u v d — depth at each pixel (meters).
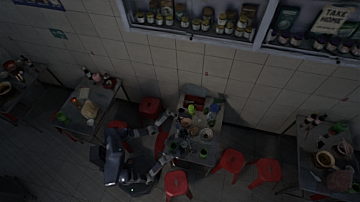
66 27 2.094
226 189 2.555
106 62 2.463
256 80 2.041
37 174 2.696
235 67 1.958
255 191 2.535
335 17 1.109
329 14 1.104
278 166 2.279
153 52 2.082
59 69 2.940
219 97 2.479
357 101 1.918
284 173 2.655
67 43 2.333
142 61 2.260
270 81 1.997
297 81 1.899
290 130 2.717
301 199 2.472
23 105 3.355
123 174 1.576
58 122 2.317
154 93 2.816
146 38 1.933
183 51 1.956
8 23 2.297
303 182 1.899
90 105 2.251
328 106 2.089
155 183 2.506
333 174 1.841
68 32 2.159
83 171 2.711
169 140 2.170
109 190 2.567
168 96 2.786
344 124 2.094
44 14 2.011
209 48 1.835
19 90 2.602
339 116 2.186
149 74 2.446
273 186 2.565
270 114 2.507
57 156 2.836
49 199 2.515
